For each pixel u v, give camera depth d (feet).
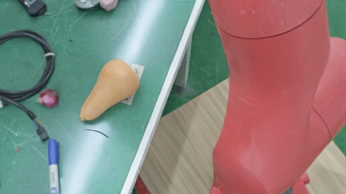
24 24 2.759
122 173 2.435
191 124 3.053
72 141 2.495
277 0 1.257
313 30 1.384
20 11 2.792
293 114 1.576
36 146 2.481
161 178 2.916
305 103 1.562
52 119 2.539
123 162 2.457
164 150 2.984
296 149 1.662
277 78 1.476
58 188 2.367
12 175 2.420
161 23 2.778
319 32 1.414
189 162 2.957
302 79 1.494
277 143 1.634
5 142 2.486
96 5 2.755
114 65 2.434
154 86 2.624
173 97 5.439
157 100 2.595
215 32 5.776
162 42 2.730
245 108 1.632
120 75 2.405
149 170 2.933
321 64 1.507
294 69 1.452
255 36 1.356
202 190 2.892
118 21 2.778
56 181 2.371
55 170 2.391
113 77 2.407
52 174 2.377
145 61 2.682
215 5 1.368
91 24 2.767
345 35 5.794
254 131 1.642
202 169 2.942
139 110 2.568
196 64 5.606
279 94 1.526
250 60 1.450
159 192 2.883
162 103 2.589
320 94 1.764
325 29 1.451
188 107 3.097
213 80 5.531
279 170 1.681
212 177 2.924
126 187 2.407
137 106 2.577
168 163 2.952
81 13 2.794
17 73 2.639
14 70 2.645
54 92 2.504
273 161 1.661
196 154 2.978
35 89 2.561
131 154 2.474
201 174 2.930
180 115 3.075
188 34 2.753
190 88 5.486
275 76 1.470
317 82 1.541
